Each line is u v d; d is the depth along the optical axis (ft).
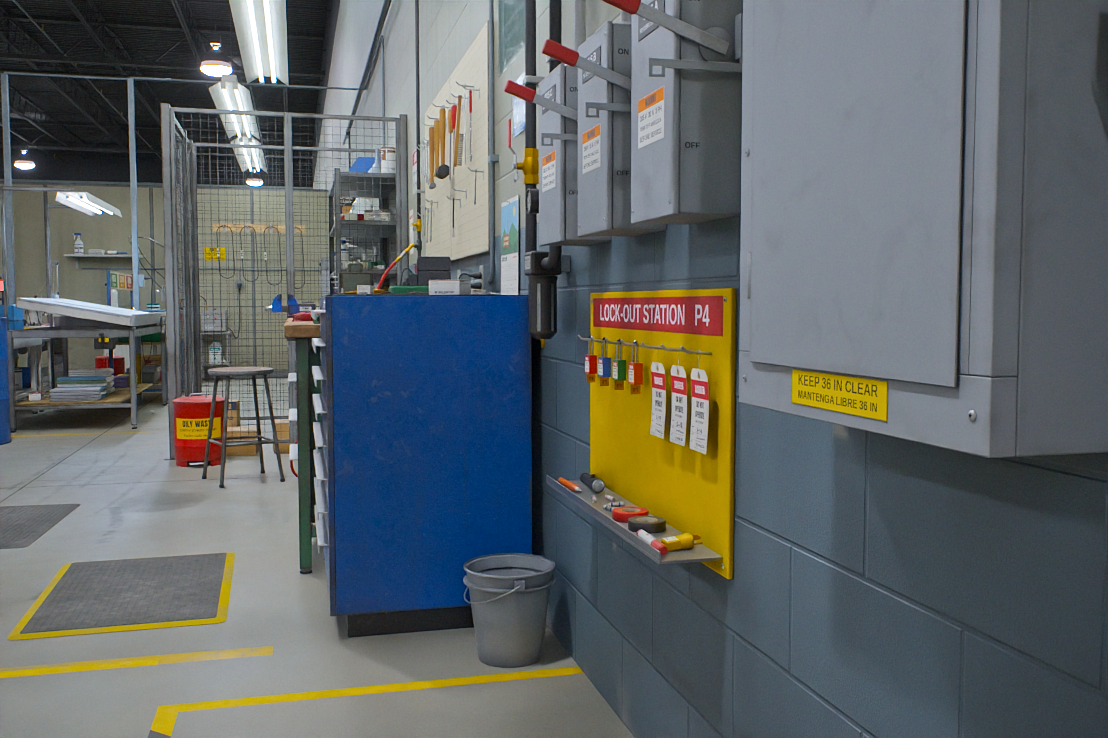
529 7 9.235
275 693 8.288
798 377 3.911
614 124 6.484
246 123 31.169
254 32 20.637
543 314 8.894
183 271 23.454
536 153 9.331
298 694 8.263
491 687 8.414
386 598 9.700
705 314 5.913
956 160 2.939
